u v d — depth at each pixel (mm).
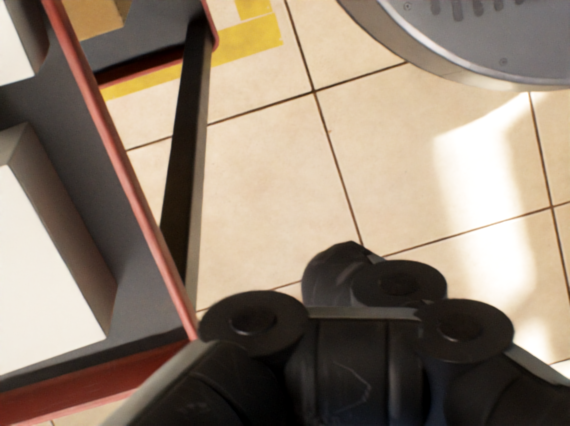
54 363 598
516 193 1468
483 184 1458
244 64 1349
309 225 1476
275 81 1363
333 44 1342
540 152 1438
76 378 602
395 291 248
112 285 562
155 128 1388
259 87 1367
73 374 605
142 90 1360
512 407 169
